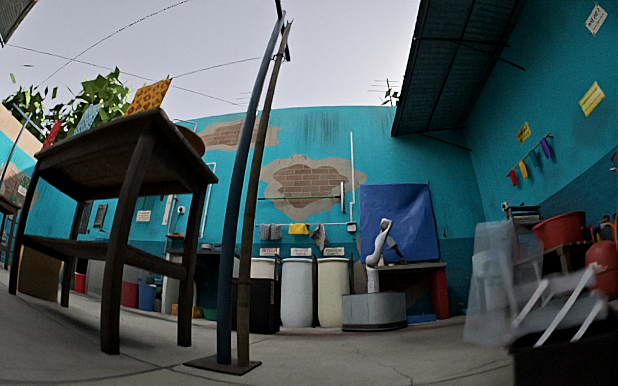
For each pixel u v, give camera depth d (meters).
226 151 3.480
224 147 3.507
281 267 2.897
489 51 2.337
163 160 0.731
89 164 0.788
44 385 0.107
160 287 2.504
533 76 1.919
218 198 3.201
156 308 2.270
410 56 2.345
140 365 0.406
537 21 1.610
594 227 1.031
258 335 1.463
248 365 0.602
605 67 1.037
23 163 2.053
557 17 1.338
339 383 0.517
